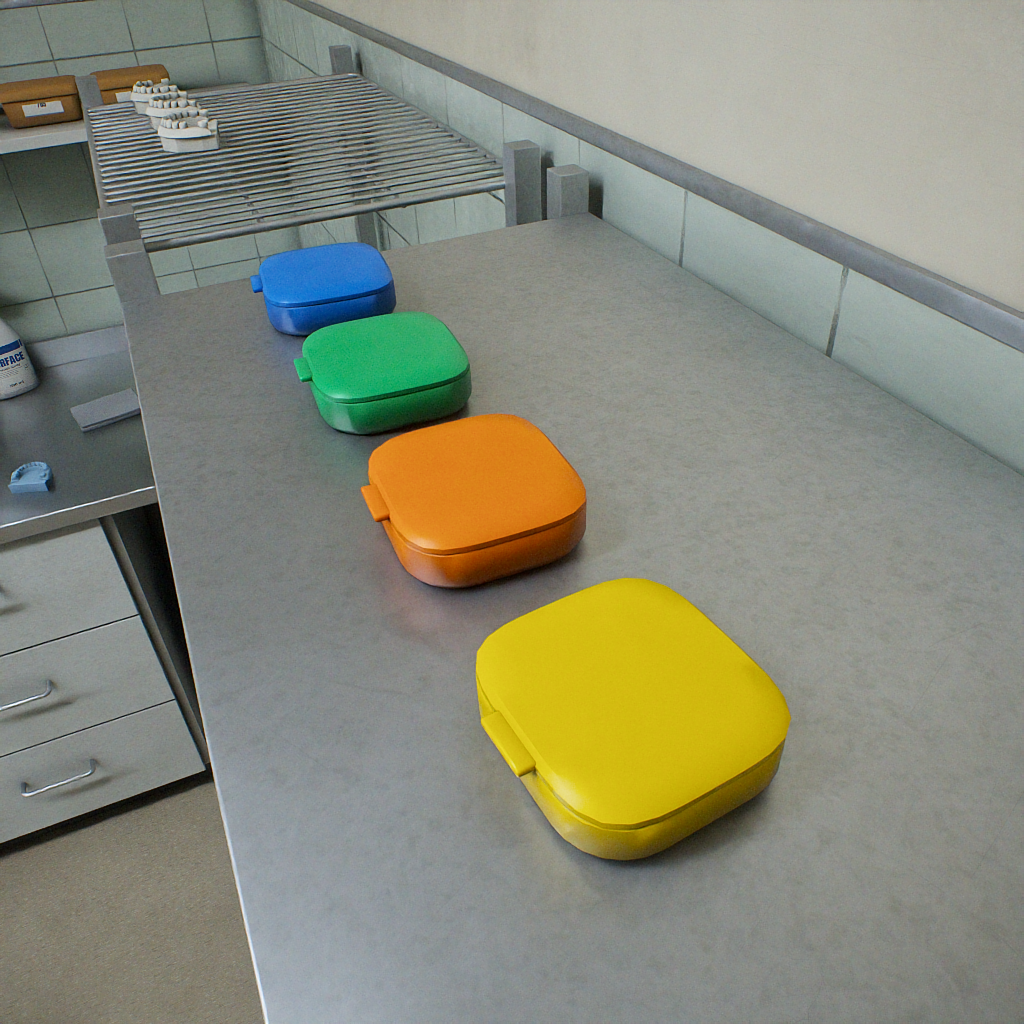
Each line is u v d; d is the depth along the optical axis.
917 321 0.410
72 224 1.781
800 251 0.471
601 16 0.589
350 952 0.214
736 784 0.228
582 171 0.632
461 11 0.801
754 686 0.245
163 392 0.449
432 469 0.338
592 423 0.409
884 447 0.384
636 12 0.551
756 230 0.500
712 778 0.223
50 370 1.895
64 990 1.700
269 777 0.257
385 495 0.327
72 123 1.533
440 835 0.240
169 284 1.930
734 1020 0.199
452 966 0.211
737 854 0.232
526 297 0.528
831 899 0.221
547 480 0.329
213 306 0.536
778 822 0.239
